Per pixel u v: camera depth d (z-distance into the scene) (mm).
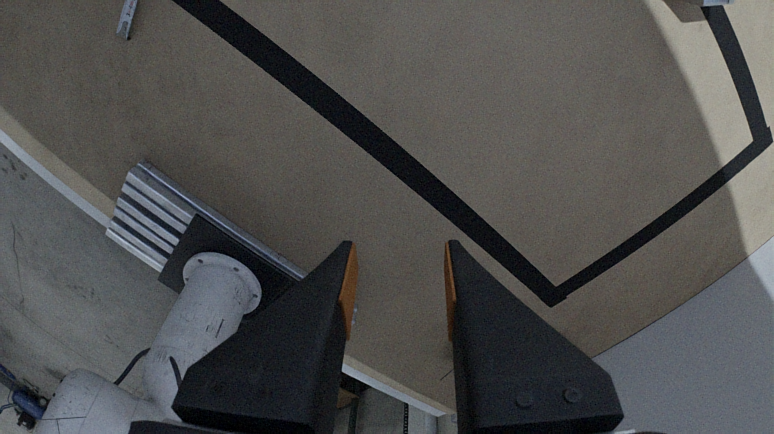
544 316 619
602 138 425
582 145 433
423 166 466
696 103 381
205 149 467
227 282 499
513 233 519
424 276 576
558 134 428
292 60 396
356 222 523
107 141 463
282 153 466
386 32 374
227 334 462
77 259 1891
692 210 473
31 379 3354
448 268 130
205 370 92
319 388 91
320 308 113
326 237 542
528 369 88
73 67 396
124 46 384
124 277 1938
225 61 398
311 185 492
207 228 486
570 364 88
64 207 1658
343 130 444
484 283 119
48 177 509
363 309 629
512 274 564
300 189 497
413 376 746
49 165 491
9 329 2645
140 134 456
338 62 396
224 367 93
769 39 308
